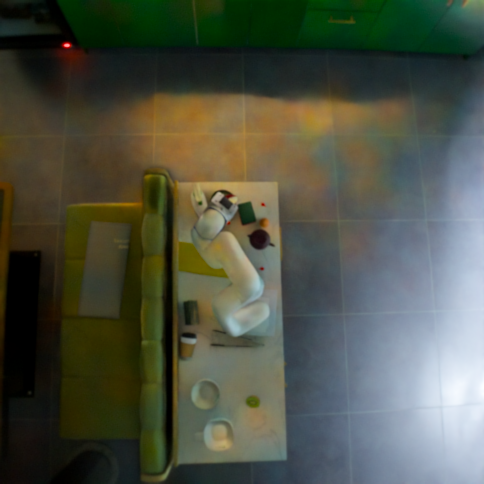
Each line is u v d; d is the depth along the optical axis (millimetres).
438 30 2634
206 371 1723
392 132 2865
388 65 2958
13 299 2363
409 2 2383
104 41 2697
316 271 2668
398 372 2580
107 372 2092
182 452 1661
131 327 2135
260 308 1484
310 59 2933
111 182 2705
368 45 2804
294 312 2616
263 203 1845
